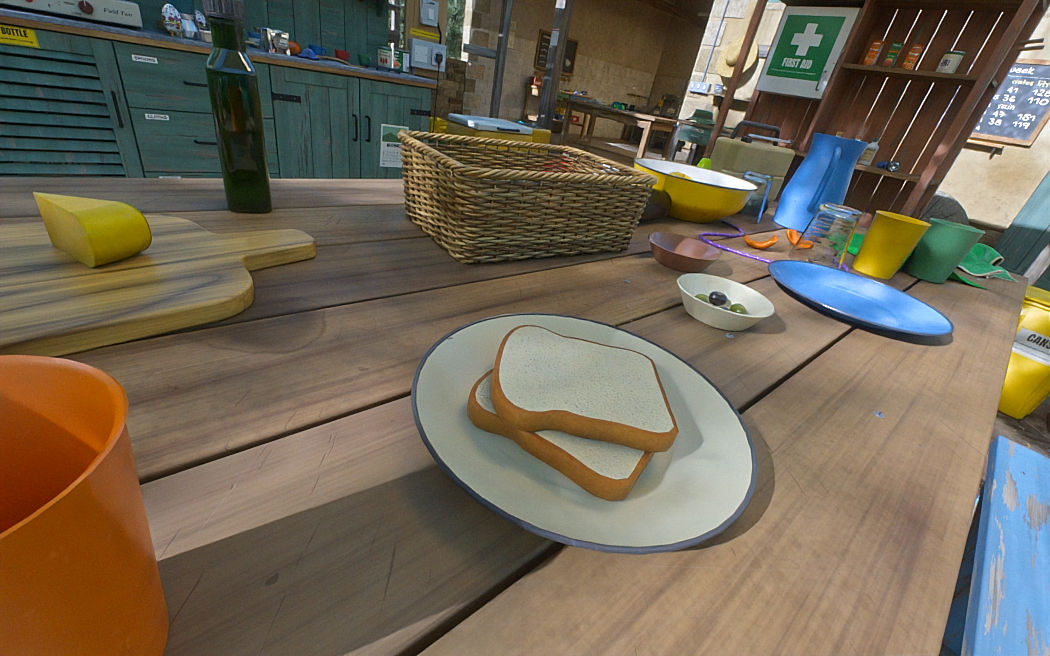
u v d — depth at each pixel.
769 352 0.436
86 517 0.103
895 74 2.171
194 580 0.174
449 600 0.183
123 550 0.119
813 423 0.342
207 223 0.475
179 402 0.251
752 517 0.250
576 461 0.233
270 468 0.224
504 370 0.273
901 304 0.611
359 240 0.507
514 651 0.171
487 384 0.278
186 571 0.176
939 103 2.194
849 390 0.397
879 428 0.352
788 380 0.394
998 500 0.770
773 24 4.297
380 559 0.193
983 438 0.365
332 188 0.667
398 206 0.645
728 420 0.296
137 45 1.564
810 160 0.949
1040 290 1.996
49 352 0.260
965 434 0.366
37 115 1.500
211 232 0.457
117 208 0.329
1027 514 0.751
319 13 2.286
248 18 2.113
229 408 0.254
